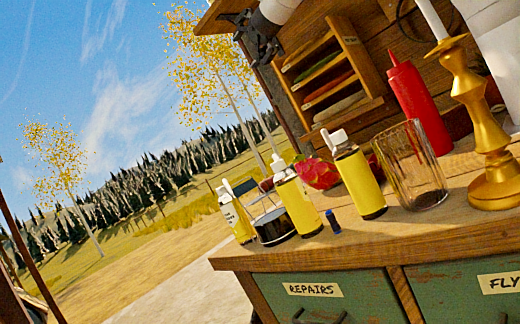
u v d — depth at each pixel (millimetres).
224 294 2612
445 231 258
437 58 676
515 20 304
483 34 343
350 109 772
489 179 255
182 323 2371
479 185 266
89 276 9192
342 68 851
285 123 2892
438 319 327
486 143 244
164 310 2882
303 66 920
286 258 437
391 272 358
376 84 751
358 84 836
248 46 1074
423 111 464
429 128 466
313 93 807
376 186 379
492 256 264
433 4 634
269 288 560
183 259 4968
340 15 804
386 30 736
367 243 326
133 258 8369
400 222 326
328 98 879
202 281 3289
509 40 316
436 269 309
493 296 270
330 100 918
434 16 246
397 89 482
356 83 839
